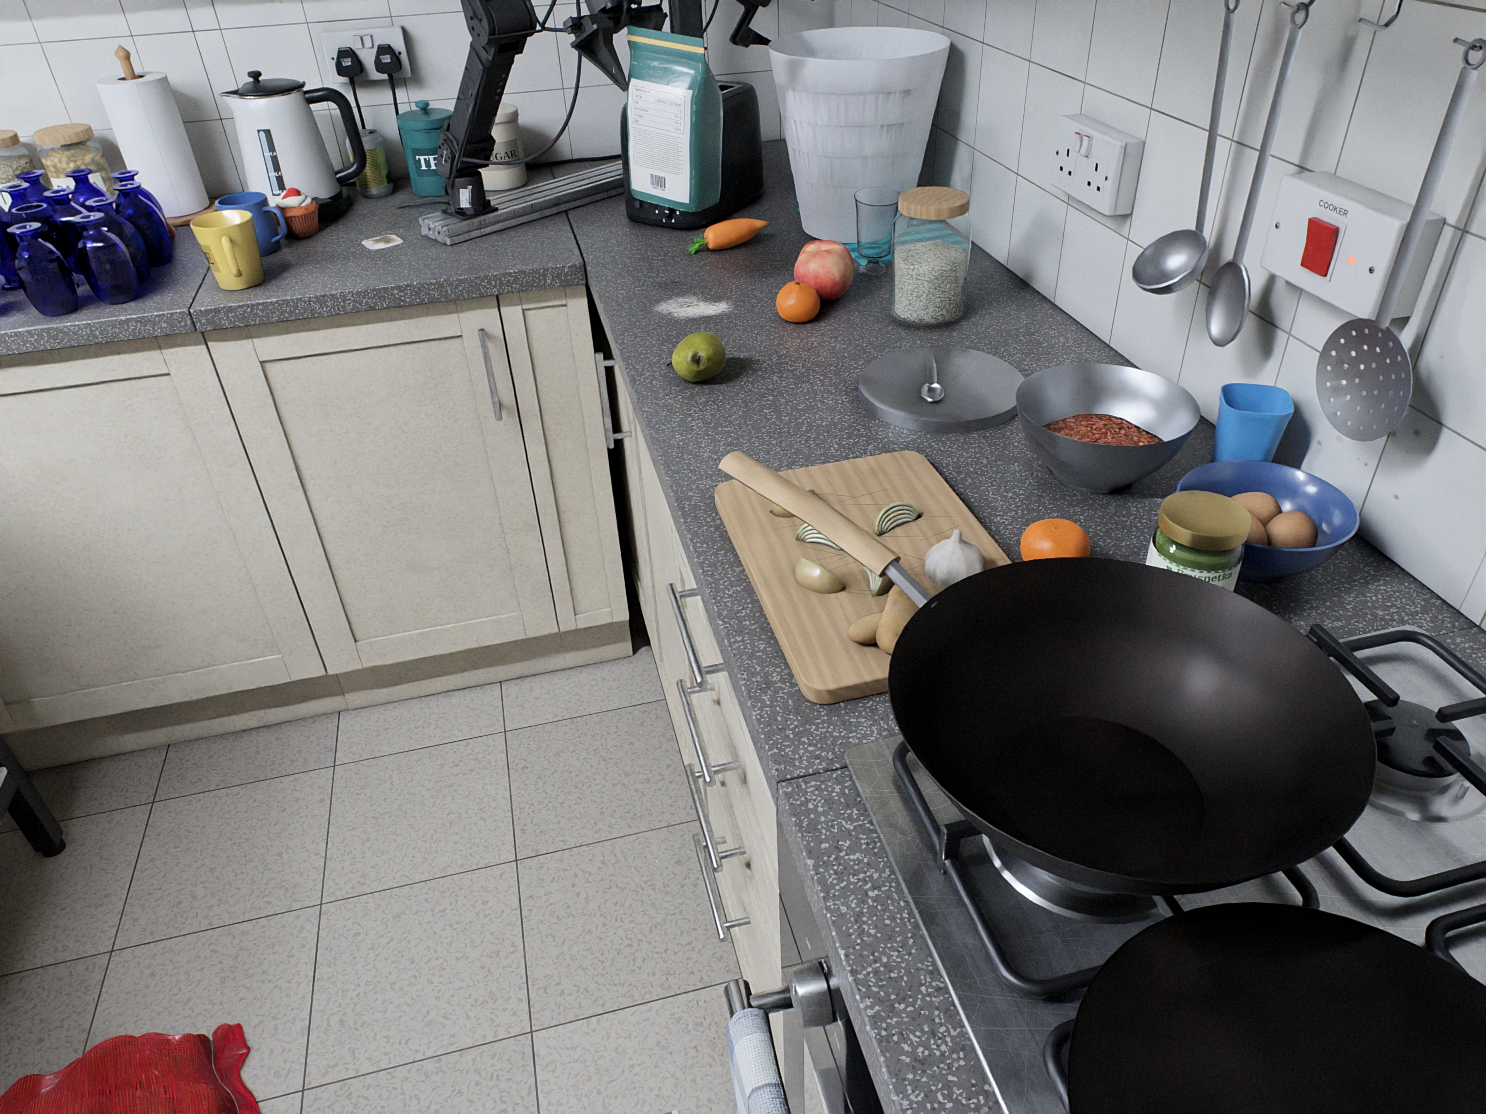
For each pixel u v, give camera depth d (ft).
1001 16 4.834
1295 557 2.863
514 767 6.616
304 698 6.943
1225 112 3.500
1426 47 2.726
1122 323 4.309
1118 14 3.974
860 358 4.417
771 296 5.013
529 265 5.473
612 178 6.379
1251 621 2.282
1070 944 2.103
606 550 6.646
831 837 2.366
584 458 6.258
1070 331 4.570
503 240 5.813
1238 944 1.917
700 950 5.507
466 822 6.265
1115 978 1.858
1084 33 4.213
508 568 6.559
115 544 5.822
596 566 6.719
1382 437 3.092
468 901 5.806
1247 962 1.893
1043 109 4.618
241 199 5.735
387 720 7.002
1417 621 2.910
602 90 6.913
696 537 3.365
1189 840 2.118
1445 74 2.686
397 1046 5.130
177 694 6.448
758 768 3.282
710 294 5.060
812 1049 2.745
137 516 5.764
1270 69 3.270
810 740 2.615
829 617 2.916
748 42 5.750
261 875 5.997
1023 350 4.428
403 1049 5.116
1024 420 3.417
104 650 6.173
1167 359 4.052
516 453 6.104
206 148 6.519
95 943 5.664
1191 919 1.947
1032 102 4.699
